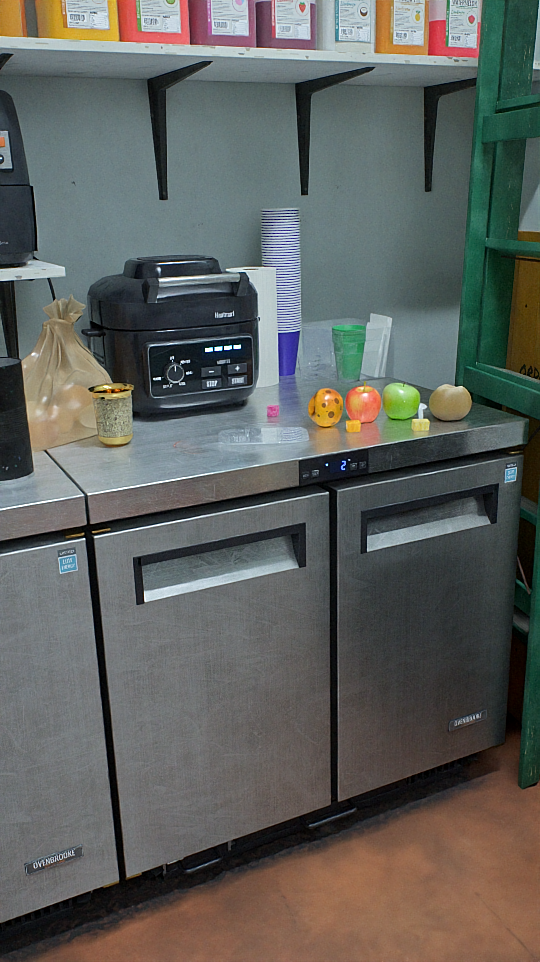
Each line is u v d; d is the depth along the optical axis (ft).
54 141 6.746
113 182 7.022
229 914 5.594
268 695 5.621
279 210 7.062
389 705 6.112
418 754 6.370
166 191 7.219
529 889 5.725
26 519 4.590
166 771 5.432
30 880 5.213
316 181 7.789
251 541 5.245
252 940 5.395
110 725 5.191
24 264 6.142
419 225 8.377
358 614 5.768
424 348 8.789
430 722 6.335
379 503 5.597
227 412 6.353
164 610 5.117
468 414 6.111
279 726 5.730
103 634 4.986
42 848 5.189
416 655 6.096
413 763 6.373
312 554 5.474
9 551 4.634
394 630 5.944
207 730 5.485
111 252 7.165
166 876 5.826
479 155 6.472
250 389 6.463
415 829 6.287
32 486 4.853
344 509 5.489
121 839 5.447
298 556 5.441
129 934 5.464
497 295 6.881
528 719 6.505
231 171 7.424
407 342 8.679
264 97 7.377
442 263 8.609
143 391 6.097
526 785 6.672
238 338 6.160
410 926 5.465
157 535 4.965
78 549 4.778
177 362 6.023
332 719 6.011
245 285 6.055
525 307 6.861
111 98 6.843
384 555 5.730
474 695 6.461
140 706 5.222
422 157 8.193
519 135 5.964
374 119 7.874
